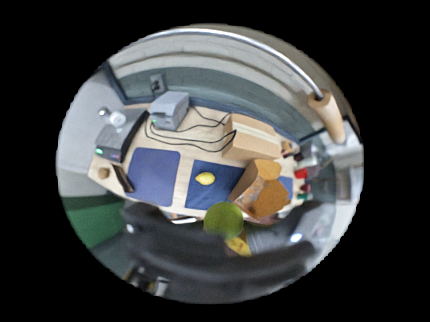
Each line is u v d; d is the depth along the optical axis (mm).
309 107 222
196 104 433
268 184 348
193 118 413
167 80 275
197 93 380
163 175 308
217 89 341
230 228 84
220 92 362
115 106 288
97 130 226
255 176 227
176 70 219
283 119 422
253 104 395
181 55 138
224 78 266
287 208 375
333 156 444
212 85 318
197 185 326
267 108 387
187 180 325
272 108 372
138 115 287
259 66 154
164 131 363
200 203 308
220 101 430
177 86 327
